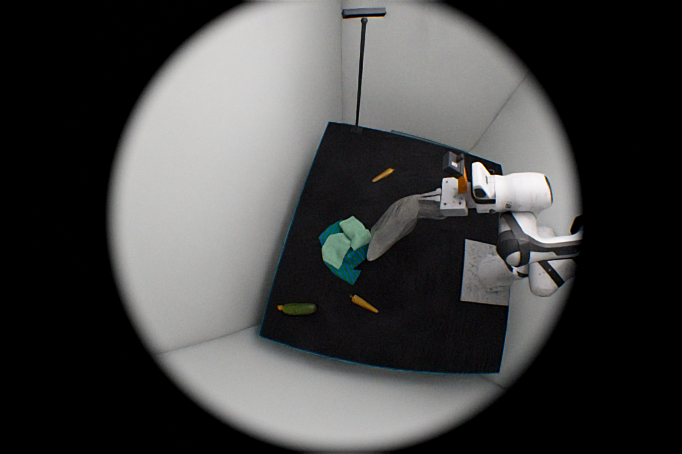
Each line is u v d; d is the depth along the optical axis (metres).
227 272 0.792
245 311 1.021
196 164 0.500
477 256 0.849
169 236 0.453
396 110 1.905
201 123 0.467
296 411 0.440
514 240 0.338
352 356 0.715
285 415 0.406
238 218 0.804
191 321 0.578
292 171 1.271
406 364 0.697
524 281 0.939
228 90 0.519
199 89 0.412
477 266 0.832
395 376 0.905
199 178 0.528
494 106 1.484
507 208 0.364
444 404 0.604
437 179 1.007
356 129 1.106
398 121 2.103
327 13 0.920
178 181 0.449
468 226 0.913
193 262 0.571
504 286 0.783
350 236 0.851
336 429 0.395
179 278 0.511
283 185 1.192
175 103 0.359
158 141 0.350
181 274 0.519
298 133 1.184
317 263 0.855
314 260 0.859
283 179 1.168
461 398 0.658
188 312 0.561
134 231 0.337
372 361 0.706
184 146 0.436
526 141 1.121
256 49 0.552
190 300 0.570
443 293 0.802
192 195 0.516
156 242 0.409
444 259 0.857
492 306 0.768
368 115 2.077
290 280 0.827
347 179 1.002
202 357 0.536
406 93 1.733
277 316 0.771
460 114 1.731
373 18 1.100
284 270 0.842
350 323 0.765
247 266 0.969
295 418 0.405
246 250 0.929
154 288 0.411
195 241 0.568
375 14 0.517
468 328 0.739
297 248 0.878
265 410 0.399
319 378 0.717
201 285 0.626
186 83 0.364
